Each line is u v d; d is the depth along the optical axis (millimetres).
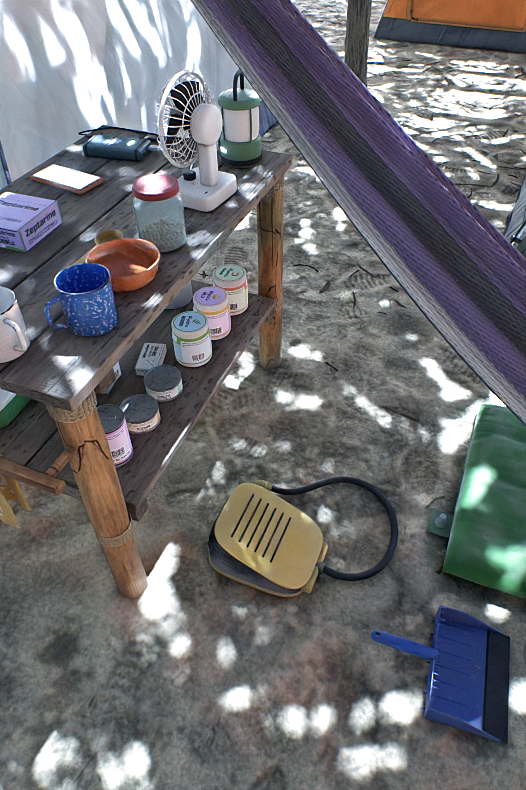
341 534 1422
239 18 357
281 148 3027
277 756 1087
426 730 1115
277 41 349
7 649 1234
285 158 1413
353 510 1470
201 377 1417
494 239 406
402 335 1942
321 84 358
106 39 2304
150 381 1359
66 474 1216
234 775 1068
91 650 1229
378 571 1332
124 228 1189
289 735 1113
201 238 1156
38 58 2045
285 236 2403
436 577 1340
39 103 2037
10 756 1094
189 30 2681
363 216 407
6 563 1376
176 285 1051
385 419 1679
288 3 344
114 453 1198
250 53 356
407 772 1066
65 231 1184
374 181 388
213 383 1401
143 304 1005
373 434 1641
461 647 1217
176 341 1398
